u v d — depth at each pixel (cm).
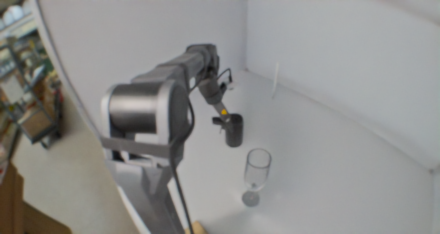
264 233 42.2
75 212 106.4
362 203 44.6
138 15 53.0
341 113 78.8
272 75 101.4
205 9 71.3
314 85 83.4
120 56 57.5
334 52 65.6
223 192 52.1
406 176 48.4
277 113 79.5
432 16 24.7
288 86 96.9
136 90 15.2
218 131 71.8
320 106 83.4
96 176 135.0
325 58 70.7
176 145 15.2
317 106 83.4
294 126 72.7
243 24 92.4
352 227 39.6
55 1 28.5
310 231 41.1
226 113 48.7
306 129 71.2
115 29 50.0
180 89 17.0
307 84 86.4
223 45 92.3
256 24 88.2
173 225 20.1
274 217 45.4
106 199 119.0
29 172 130.4
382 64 51.0
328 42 65.1
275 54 91.2
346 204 45.4
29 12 315.0
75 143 167.3
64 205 109.3
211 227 44.0
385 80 53.1
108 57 54.1
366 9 43.9
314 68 78.1
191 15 68.6
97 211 110.3
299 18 68.4
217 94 46.9
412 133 51.2
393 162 54.4
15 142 170.9
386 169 52.5
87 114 58.4
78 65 46.7
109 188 126.9
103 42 49.5
